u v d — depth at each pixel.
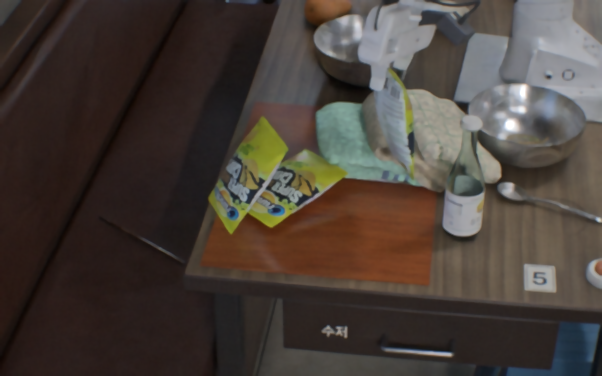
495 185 1.890
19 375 1.895
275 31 2.337
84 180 2.357
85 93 2.195
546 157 1.870
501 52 2.254
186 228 2.240
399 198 1.853
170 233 2.227
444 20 1.557
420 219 1.806
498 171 1.861
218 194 1.813
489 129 1.997
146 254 2.172
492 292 1.665
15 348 1.950
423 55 2.258
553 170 1.928
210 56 2.817
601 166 1.940
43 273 2.128
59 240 2.226
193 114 2.591
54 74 2.008
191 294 2.077
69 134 2.121
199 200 2.318
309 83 2.162
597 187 1.888
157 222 2.256
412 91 1.917
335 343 1.742
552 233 1.783
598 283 1.669
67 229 2.239
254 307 2.494
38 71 1.925
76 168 2.180
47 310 2.034
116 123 2.556
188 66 2.775
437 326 1.698
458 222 1.742
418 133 1.841
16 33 1.940
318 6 2.312
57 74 2.024
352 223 1.797
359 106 1.965
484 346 1.708
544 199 1.835
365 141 1.877
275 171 1.747
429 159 1.826
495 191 1.876
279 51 2.266
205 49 2.847
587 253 1.741
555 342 1.687
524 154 1.864
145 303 2.055
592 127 2.043
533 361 1.713
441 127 1.876
